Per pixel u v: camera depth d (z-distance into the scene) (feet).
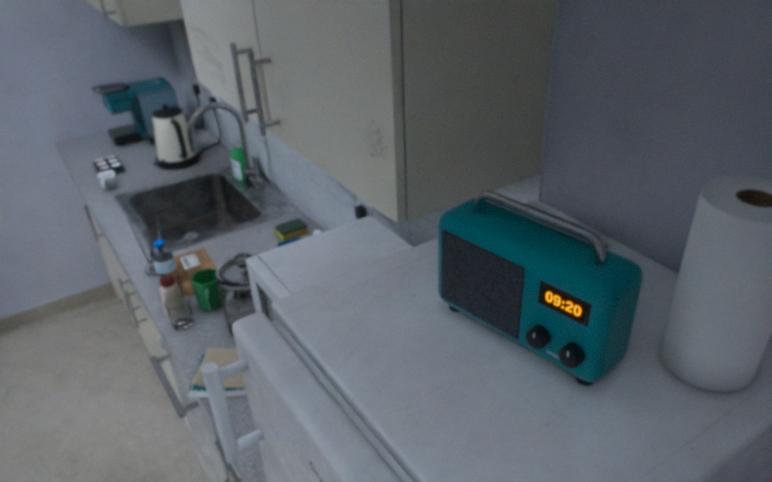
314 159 4.041
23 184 9.555
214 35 4.849
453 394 2.483
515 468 2.182
